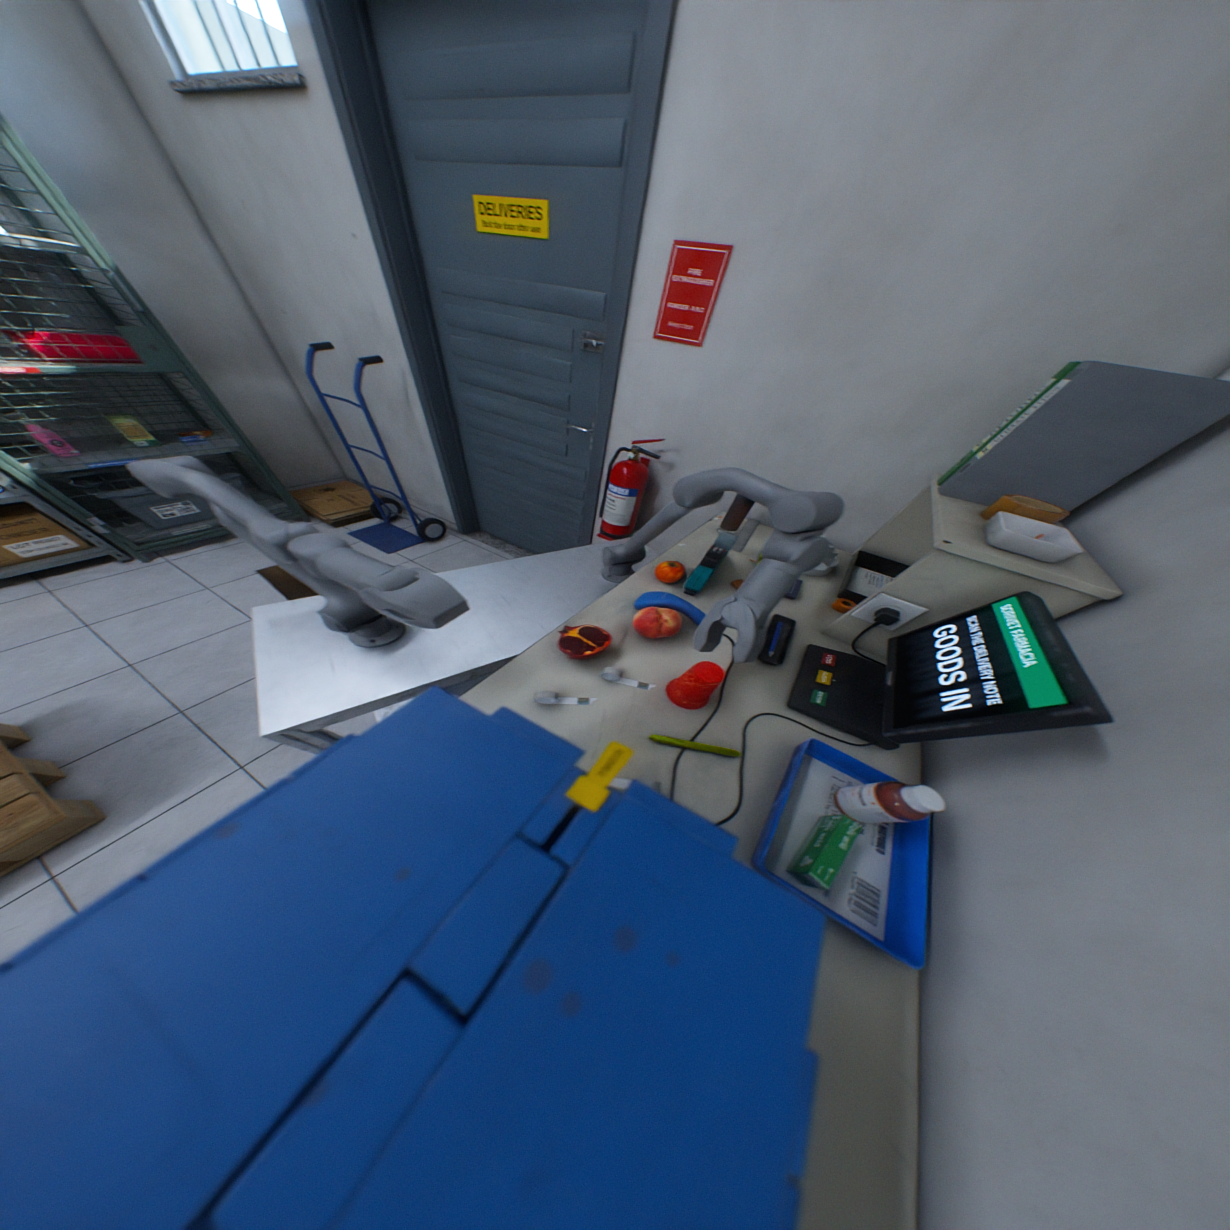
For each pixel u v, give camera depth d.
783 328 0.849
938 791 0.509
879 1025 0.332
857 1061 0.313
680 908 0.205
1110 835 0.323
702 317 0.909
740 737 0.551
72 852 0.919
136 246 1.460
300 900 0.186
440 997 0.306
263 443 2.162
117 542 1.640
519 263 1.124
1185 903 0.262
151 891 0.182
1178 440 0.538
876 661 0.725
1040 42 0.500
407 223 1.187
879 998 0.346
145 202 1.417
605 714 0.550
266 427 2.126
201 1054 0.147
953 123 0.572
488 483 2.008
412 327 1.392
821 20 0.566
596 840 0.226
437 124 0.976
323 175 1.136
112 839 0.949
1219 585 0.388
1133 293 0.598
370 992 0.166
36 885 0.865
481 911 0.193
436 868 0.204
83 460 1.464
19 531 1.482
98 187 1.331
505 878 0.205
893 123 0.597
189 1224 0.122
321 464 2.472
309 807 0.219
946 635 0.549
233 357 1.852
